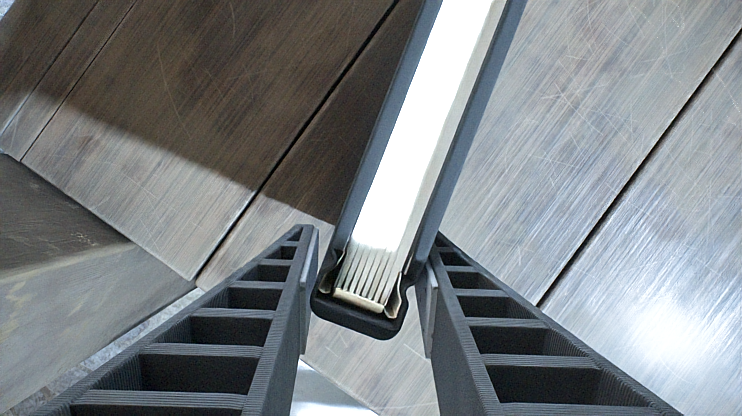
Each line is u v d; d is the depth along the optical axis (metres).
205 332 0.075
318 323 0.307
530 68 0.305
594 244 0.310
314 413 0.926
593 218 0.310
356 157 0.304
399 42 0.302
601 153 0.308
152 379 0.066
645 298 0.312
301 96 0.302
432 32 0.094
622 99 0.308
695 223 0.312
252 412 0.054
